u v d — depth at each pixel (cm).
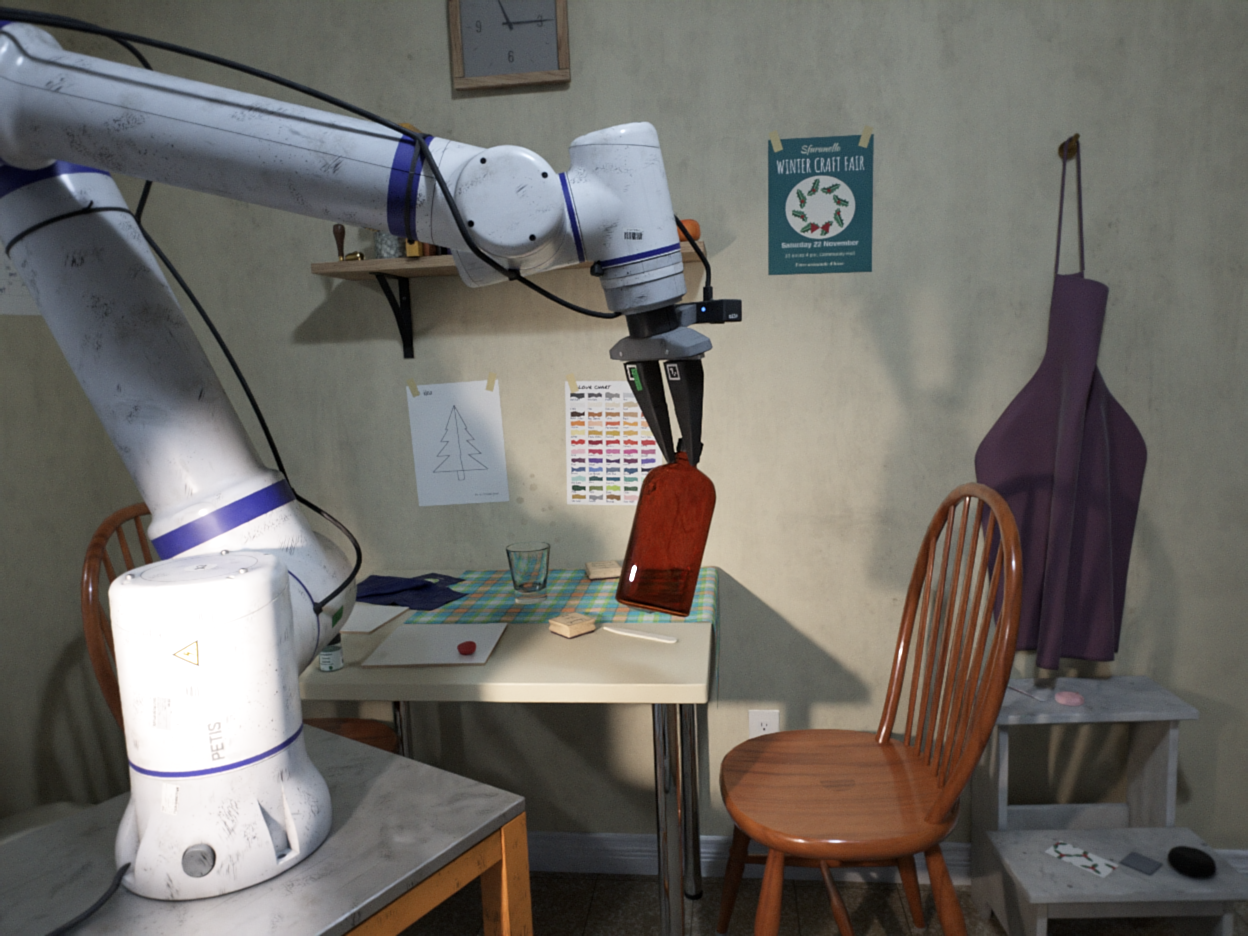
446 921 195.3
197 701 79.5
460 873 88.2
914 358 187.4
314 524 209.0
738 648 200.7
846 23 180.1
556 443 199.3
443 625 159.6
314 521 208.9
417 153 80.0
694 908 196.1
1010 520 140.5
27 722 187.7
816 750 173.0
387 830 90.1
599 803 210.0
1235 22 171.6
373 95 193.6
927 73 179.5
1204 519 184.8
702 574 189.5
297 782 86.9
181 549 95.2
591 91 187.9
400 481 205.0
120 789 215.3
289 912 77.3
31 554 189.9
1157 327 180.8
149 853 80.0
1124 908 158.9
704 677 131.1
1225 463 182.8
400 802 95.7
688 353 97.4
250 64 195.9
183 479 95.3
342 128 80.3
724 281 190.0
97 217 93.7
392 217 81.9
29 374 190.6
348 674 138.7
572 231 95.4
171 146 79.2
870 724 199.4
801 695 200.4
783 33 181.8
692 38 184.0
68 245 91.9
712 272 190.0
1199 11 172.1
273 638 84.0
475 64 187.9
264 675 83.0
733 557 198.0
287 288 201.9
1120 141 176.9
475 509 203.7
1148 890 156.2
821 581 196.3
